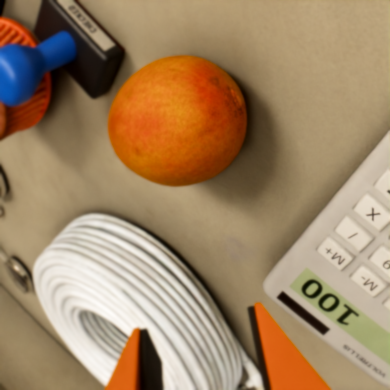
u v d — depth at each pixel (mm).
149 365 115
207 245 330
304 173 277
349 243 261
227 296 345
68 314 342
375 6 226
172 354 301
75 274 311
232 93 240
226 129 233
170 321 304
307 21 241
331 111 256
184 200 320
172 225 335
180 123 222
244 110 247
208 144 229
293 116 265
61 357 505
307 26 242
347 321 285
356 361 297
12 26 281
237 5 250
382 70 238
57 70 319
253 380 361
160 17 269
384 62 236
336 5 232
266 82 262
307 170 275
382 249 256
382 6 225
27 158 377
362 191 250
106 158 334
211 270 340
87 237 324
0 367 454
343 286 276
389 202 247
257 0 245
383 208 247
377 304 274
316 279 280
